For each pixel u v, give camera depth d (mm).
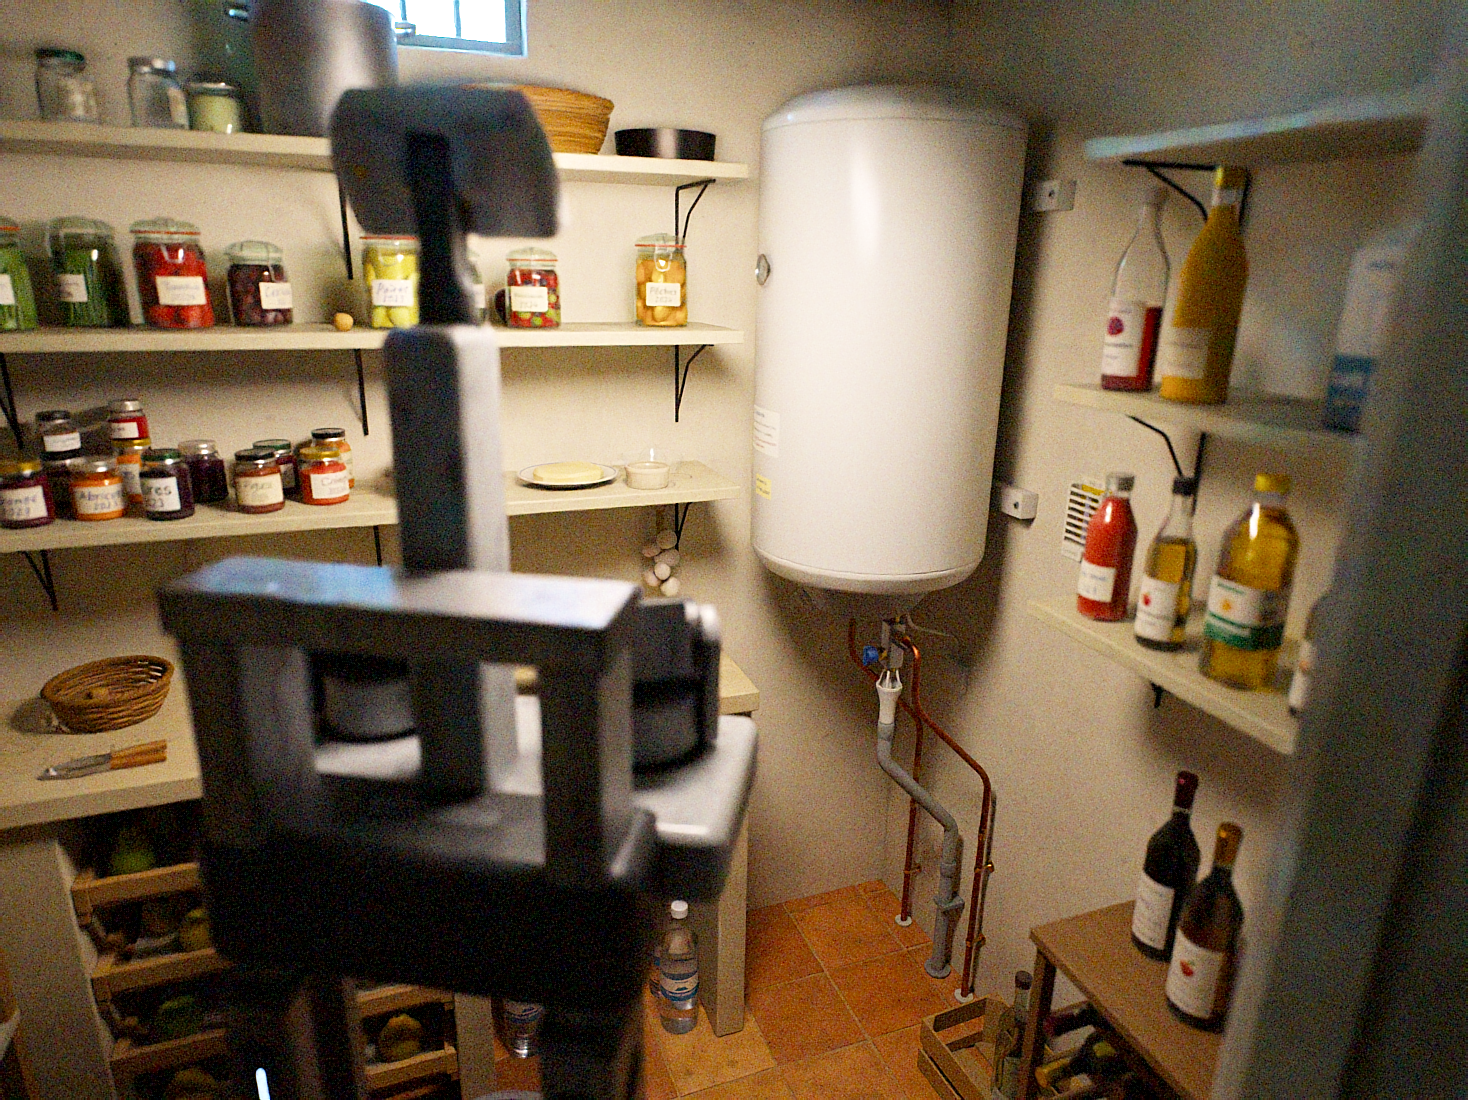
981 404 1696
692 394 2012
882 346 1599
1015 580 1929
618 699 861
